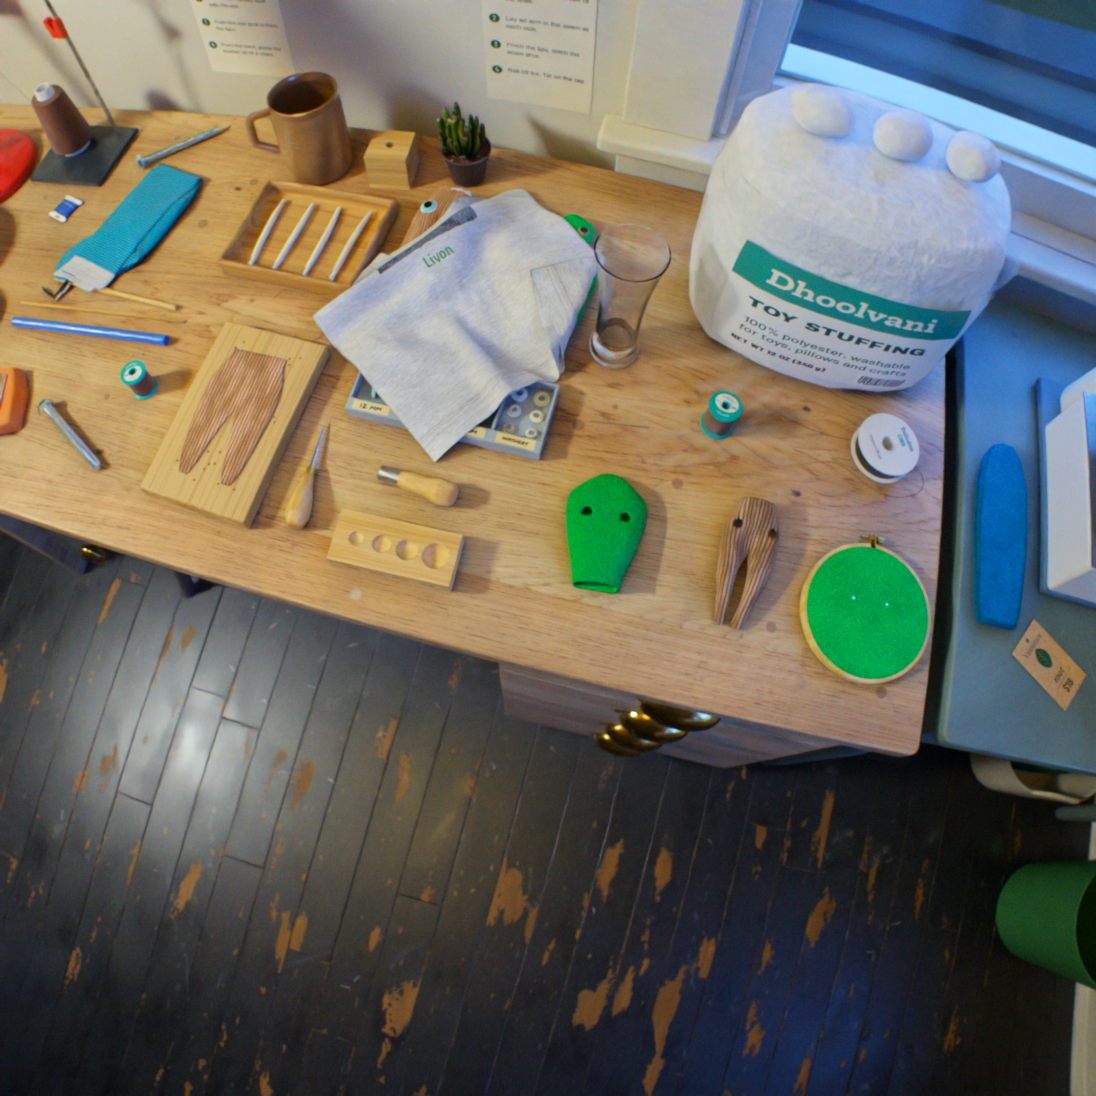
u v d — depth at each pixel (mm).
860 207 571
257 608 1473
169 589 1481
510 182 888
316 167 852
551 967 1260
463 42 792
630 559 715
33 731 1373
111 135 919
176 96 950
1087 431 679
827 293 637
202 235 860
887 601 709
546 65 799
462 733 1401
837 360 715
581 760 1388
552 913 1293
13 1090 1139
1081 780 1262
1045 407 783
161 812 1333
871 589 713
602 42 751
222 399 760
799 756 1171
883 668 687
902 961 1252
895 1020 1213
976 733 675
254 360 776
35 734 1371
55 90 826
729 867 1322
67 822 1316
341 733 1396
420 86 870
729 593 707
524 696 1051
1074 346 834
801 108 568
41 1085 1144
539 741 1398
